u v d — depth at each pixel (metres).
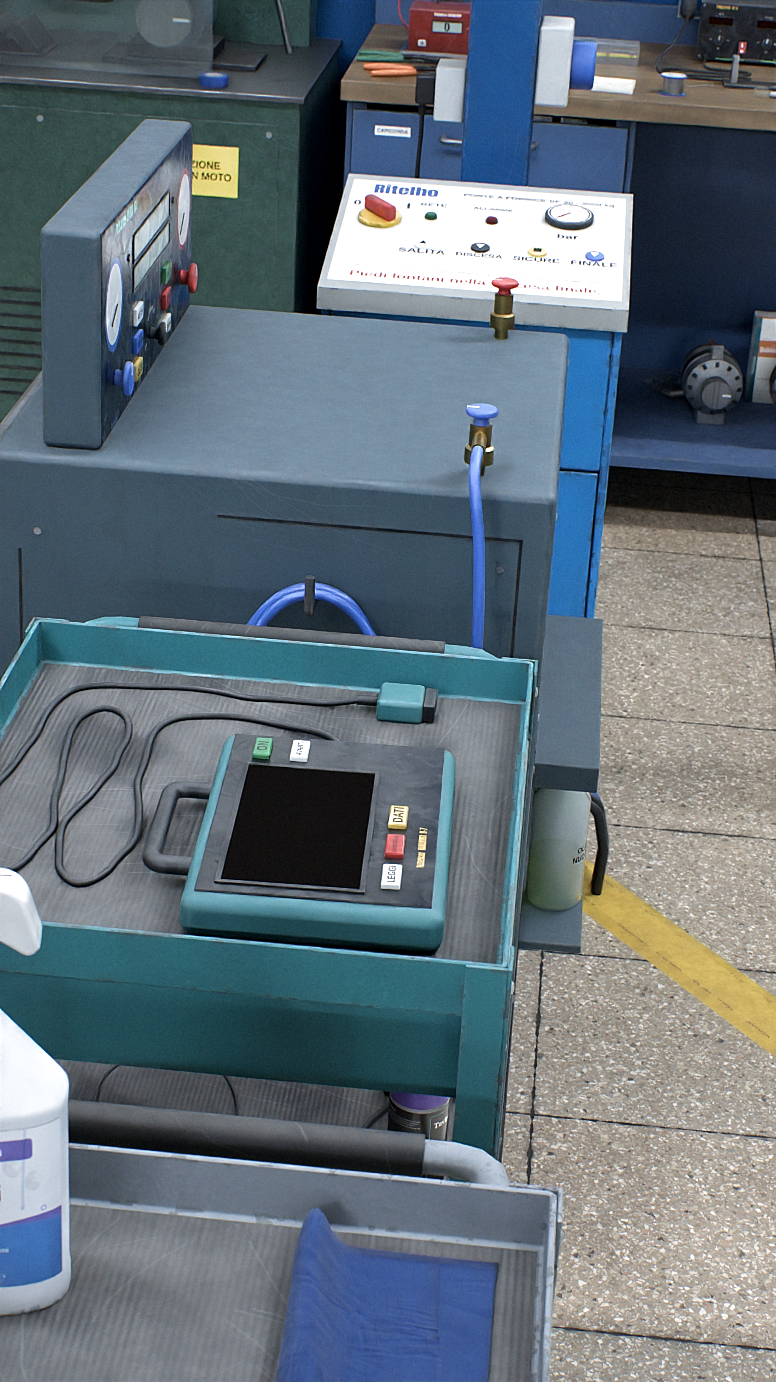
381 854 1.690
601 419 3.068
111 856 1.739
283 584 2.274
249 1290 1.304
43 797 1.817
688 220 5.173
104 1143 1.412
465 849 1.777
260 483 2.231
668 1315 2.619
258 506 2.241
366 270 3.057
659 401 5.115
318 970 1.569
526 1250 1.350
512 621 2.269
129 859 1.736
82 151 4.582
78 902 1.676
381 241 3.129
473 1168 1.391
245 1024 1.630
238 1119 1.412
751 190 5.132
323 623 2.288
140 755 1.891
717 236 5.183
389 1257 1.331
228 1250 1.334
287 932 1.630
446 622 2.276
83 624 2.028
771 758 3.911
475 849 1.778
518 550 2.236
